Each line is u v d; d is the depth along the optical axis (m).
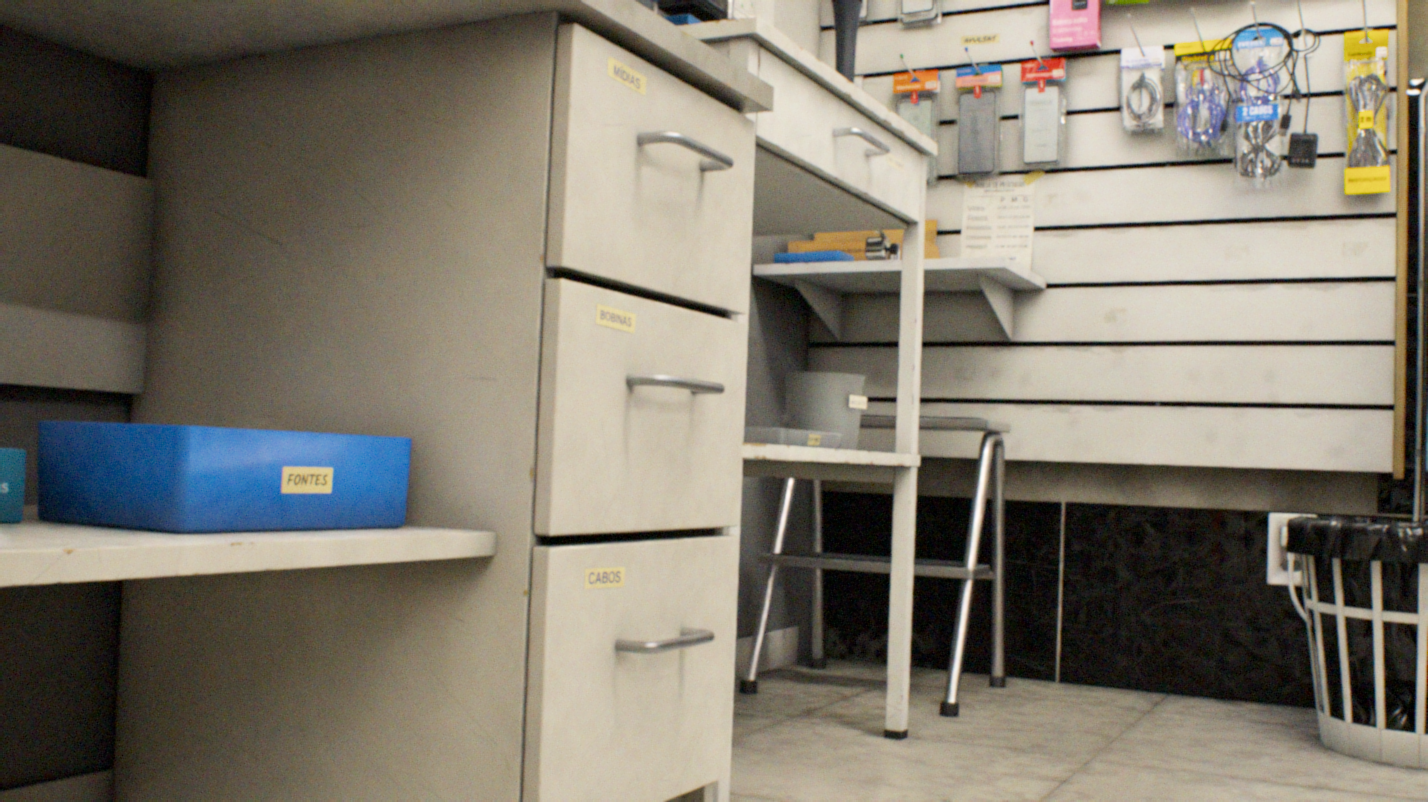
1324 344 2.226
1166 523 2.383
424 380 1.085
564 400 1.037
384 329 1.108
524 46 1.057
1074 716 2.120
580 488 1.059
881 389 2.571
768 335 2.489
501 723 1.031
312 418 1.140
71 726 1.205
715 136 1.249
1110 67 2.401
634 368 1.128
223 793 1.166
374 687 1.092
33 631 1.170
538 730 1.019
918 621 2.588
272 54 1.188
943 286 2.455
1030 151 2.439
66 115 1.191
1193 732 2.014
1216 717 2.149
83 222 1.180
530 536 1.031
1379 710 1.808
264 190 1.182
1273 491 2.304
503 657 1.034
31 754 1.168
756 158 1.521
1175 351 2.322
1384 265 2.173
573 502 1.050
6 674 1.147
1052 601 2.470
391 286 1.107
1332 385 2.201
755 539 2.454
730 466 1.287
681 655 1.207
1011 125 2.480
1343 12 2.221
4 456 0.875
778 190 1.693
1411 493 2.201
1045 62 2.434
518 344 1.044
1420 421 2.193
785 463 1.995
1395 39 2.181
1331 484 2.261
